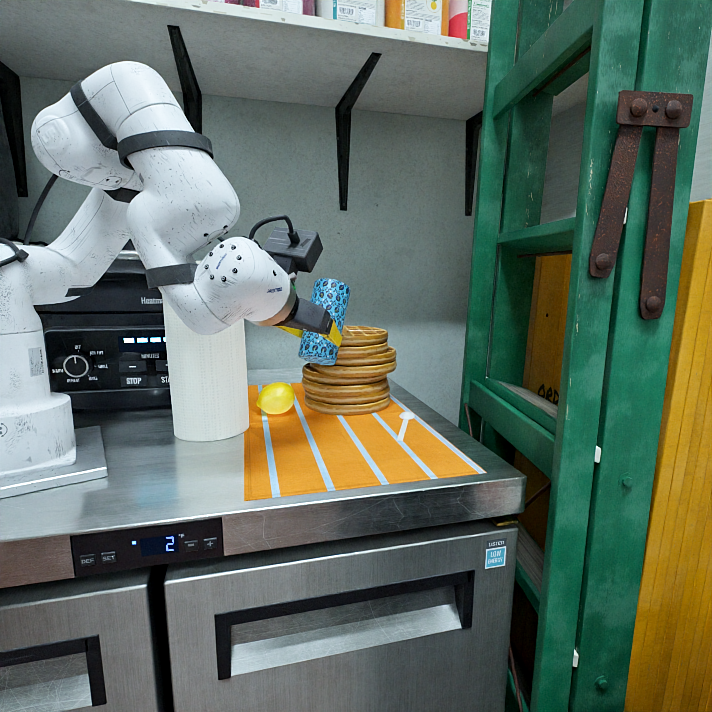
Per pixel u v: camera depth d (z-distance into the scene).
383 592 0.564
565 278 0.812
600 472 0.558
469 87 1.100
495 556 0.600
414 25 0.945
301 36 0.868
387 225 1.334
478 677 0.631
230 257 0.465
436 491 0.555
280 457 0.639
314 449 0.669
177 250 0.491
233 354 0.704
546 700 0.603
